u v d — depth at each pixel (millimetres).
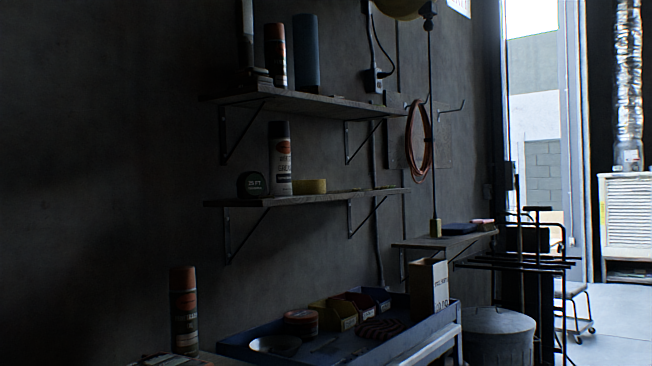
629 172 5921
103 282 1212
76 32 1174
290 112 1740
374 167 2191
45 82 1116
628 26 5913
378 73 2153
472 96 3206
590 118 6576
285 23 1768
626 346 3776
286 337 1522
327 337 1612
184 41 1419
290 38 1788
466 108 3119
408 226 2470
